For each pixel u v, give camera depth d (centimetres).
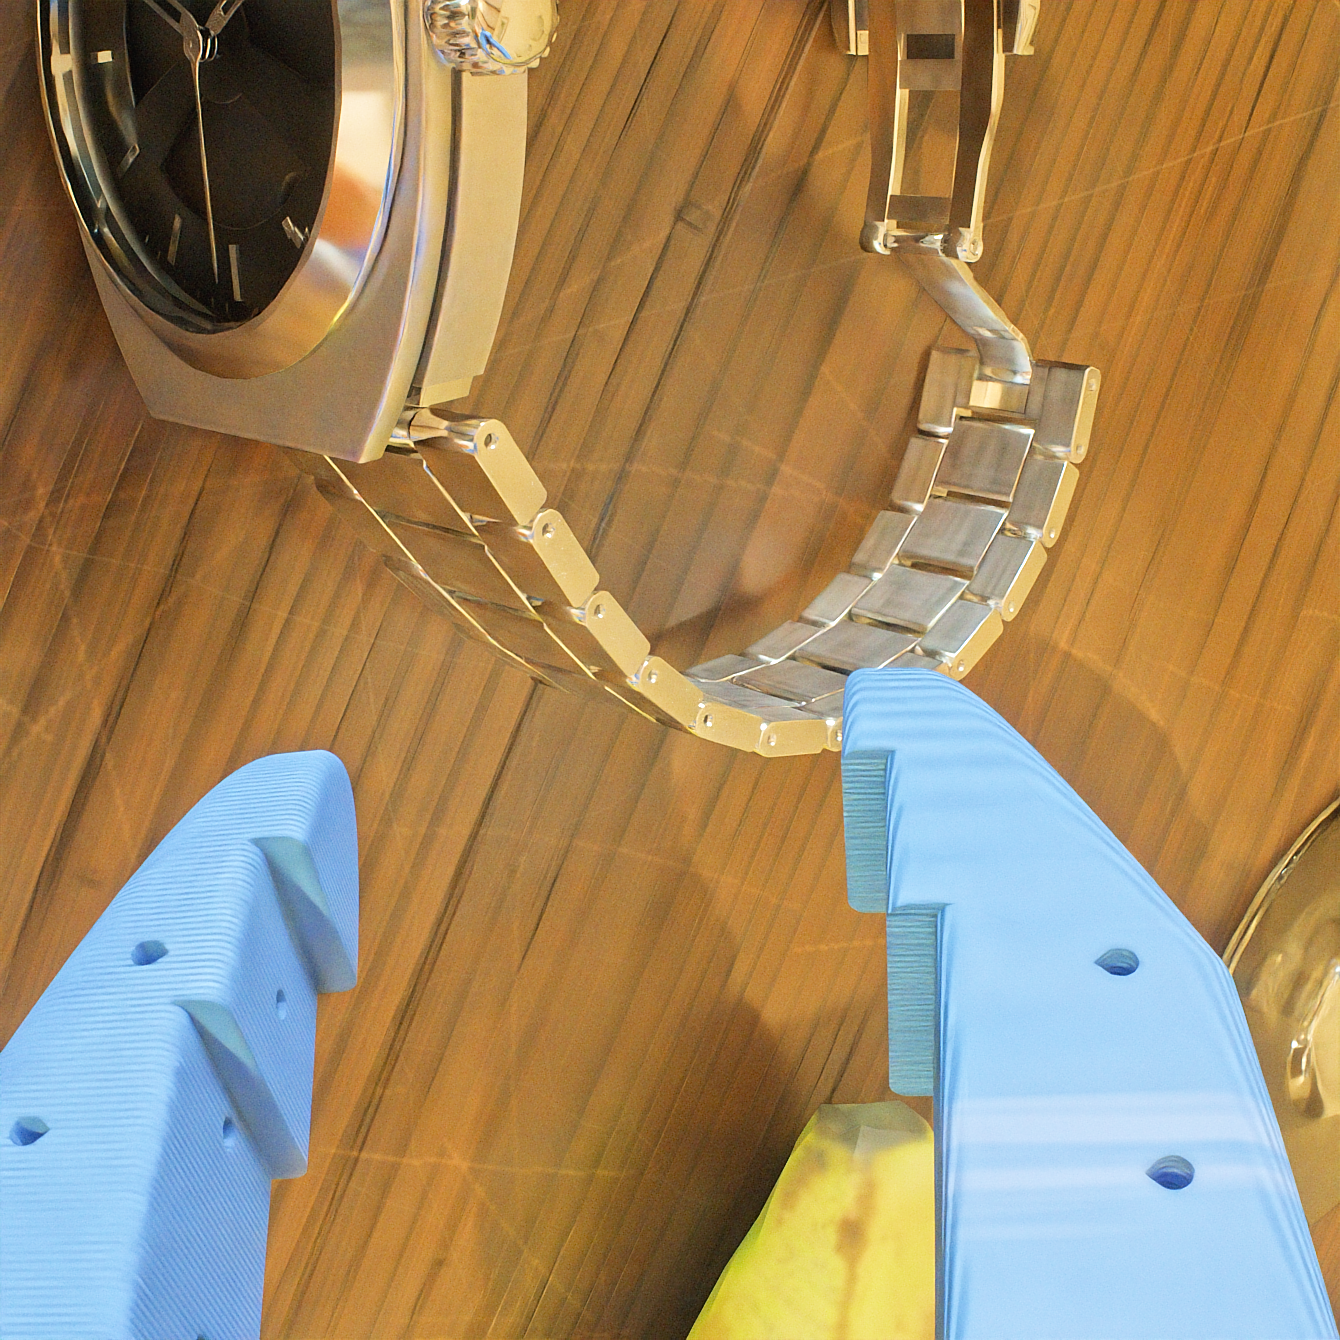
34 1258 6.2
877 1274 15.4
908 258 13.8
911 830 7.4
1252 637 19.4
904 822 7.5
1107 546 17.5
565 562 10.3
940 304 14.3
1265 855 20.8
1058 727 17.8
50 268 10.8
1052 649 17.4
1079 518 17.1
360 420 8.9
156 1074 6.8
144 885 7.7
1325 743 21.0
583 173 12.9
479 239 8.4
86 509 11.4
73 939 12.1
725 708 11.9
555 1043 15.0
